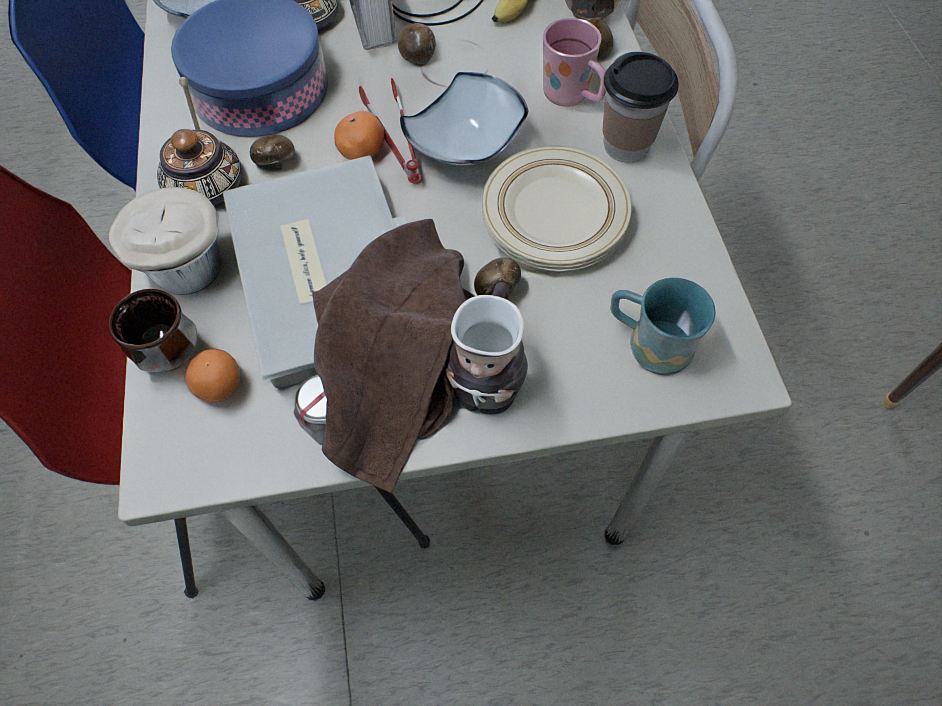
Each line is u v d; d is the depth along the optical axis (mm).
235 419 840
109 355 1145
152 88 1104
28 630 1439
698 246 950
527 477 1577
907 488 1555
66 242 1094
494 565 1488
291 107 1031
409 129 985
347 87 1100
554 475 1579
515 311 750
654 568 1482
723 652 1404
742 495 1552
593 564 1487
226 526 1534
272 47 1018
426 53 1098
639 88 917
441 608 1449
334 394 772
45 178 2004
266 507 1552
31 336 977
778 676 1383
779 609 1441
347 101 1085
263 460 816
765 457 1592
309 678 1391
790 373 1690
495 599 1456
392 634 1427
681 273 930
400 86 1099
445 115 1038
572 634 1423
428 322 796
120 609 1456
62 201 1082
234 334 895
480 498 1556
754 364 866
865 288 1800
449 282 855
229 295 922
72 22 1270
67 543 1521
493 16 1142
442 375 811
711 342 881
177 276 874
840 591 1456
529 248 916
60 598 1467
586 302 911
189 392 857
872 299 1784
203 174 946
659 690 1374
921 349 1716
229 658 1410
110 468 1033
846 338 1733
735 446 1606
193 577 1407
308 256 890
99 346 1131
